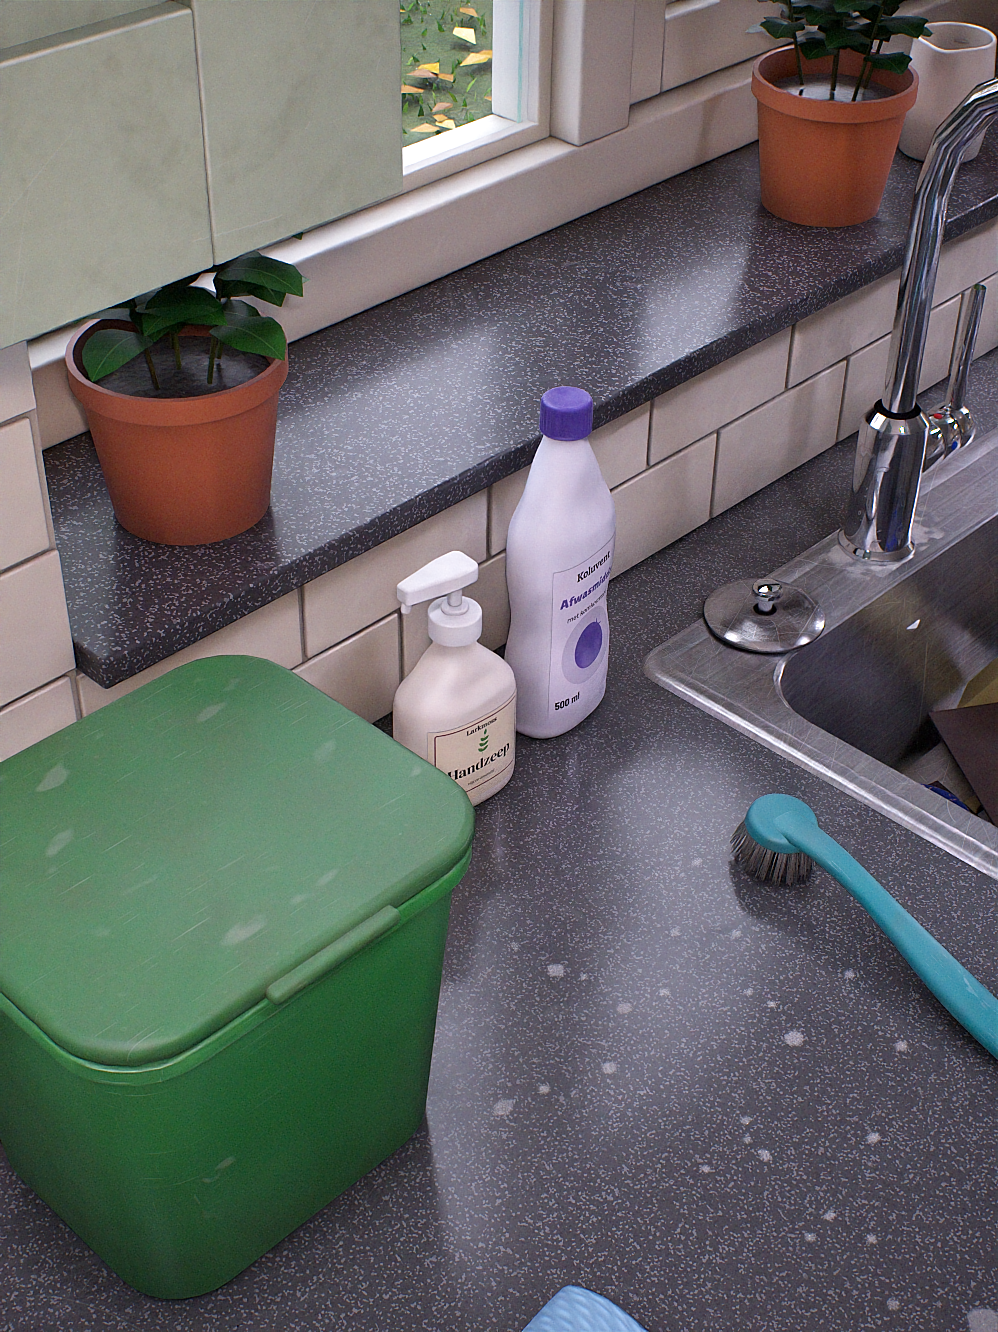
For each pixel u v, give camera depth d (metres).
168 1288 0.873
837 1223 0.923
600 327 1.285
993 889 1.107
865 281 1.378
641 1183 0.939
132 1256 0.861
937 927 1.082
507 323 1.288
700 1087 0.988
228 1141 0.823
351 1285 0.891
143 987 0.766
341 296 1.274
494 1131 0.963
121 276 0.494
